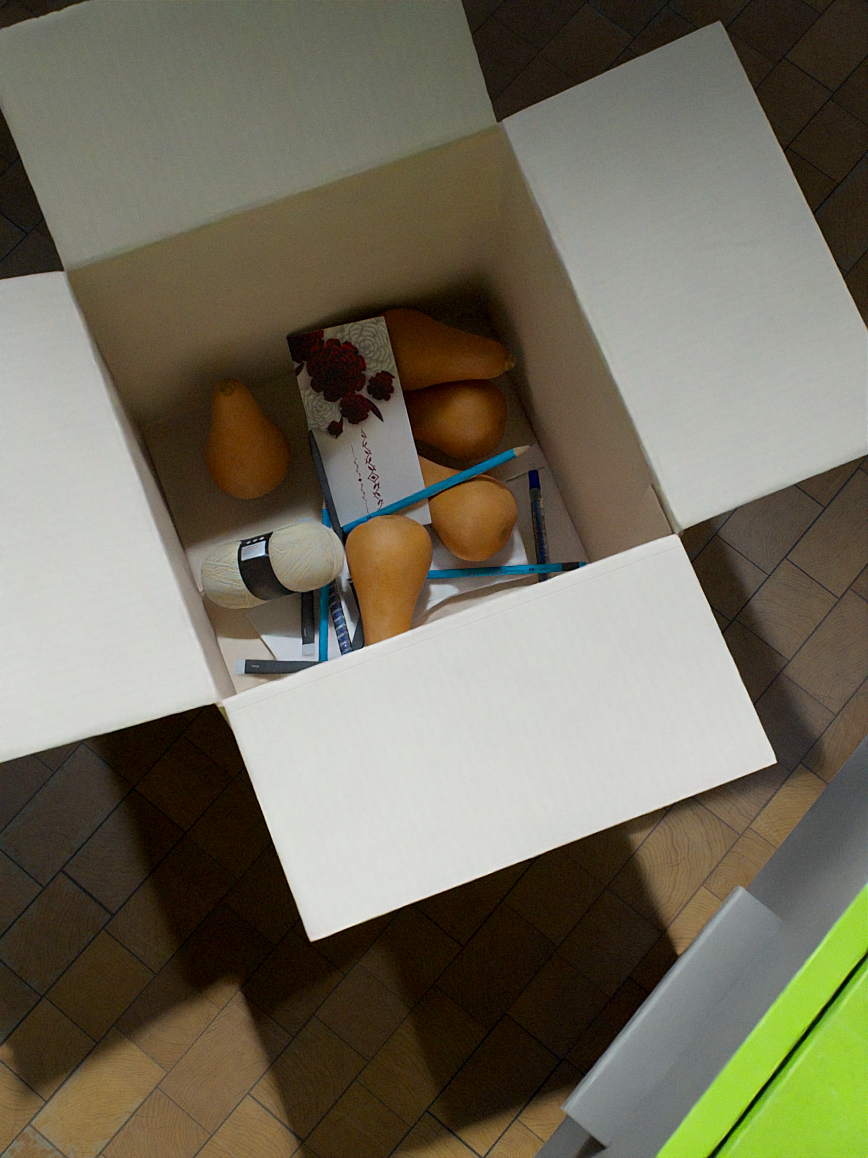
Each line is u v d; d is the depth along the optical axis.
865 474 1.423
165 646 1.050
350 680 1.057
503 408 1.376
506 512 1.332
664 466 1.087
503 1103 1.301
